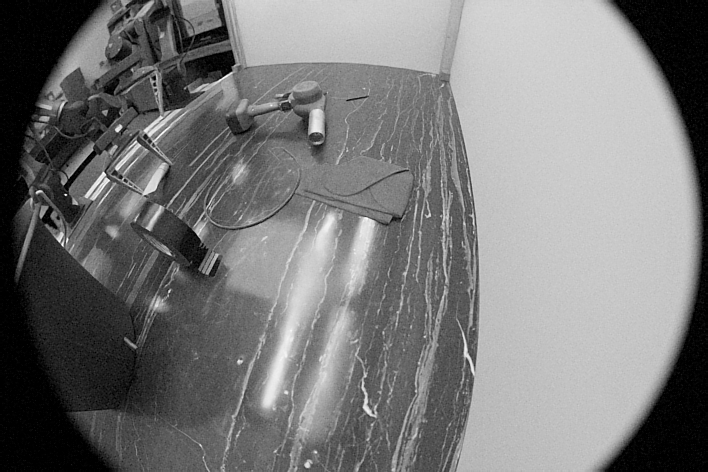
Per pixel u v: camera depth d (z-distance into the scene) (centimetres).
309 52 85.2
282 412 21.3
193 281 30.4
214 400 21.1
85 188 173.1
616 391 5.3
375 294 30.3
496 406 16.6
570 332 11.3
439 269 32.3
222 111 62.5
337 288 30.7
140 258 32.1
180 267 31.6
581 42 9.6
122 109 32.9
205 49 169.4
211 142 51.7
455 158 47.0
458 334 26.9
